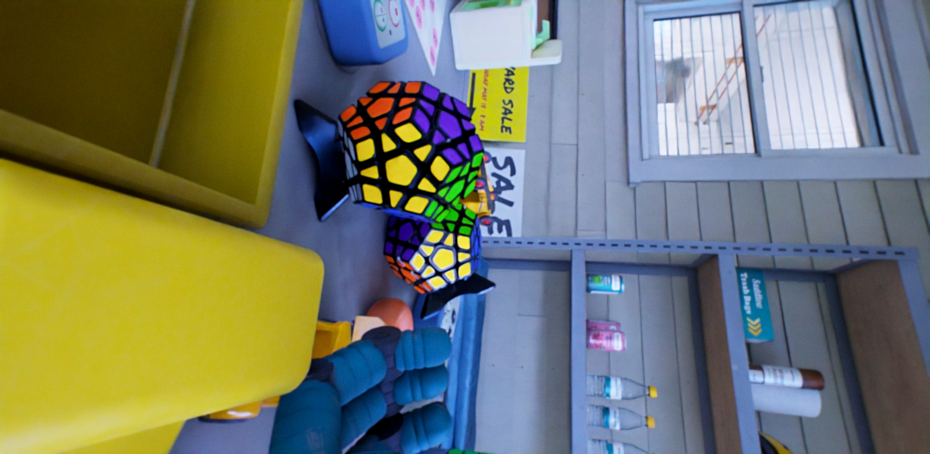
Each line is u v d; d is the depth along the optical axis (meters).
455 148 0.223
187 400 0.063
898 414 1.313
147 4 0.111
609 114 1.977
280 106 0.111
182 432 0.167
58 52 0.093
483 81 2.096
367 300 0.315
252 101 0.111
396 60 0.364
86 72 0.097
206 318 0.065
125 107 0.105
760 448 1.176
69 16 0.095
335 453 0.105
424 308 0.360
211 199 0.090
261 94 0.111
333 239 0.267
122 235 0.053
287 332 0.084
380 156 0.216
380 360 0.144
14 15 0.086
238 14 0.119
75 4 0.096
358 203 0.237
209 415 0.163
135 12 0.108
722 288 1.311
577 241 1.431
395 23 0.287
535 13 0.569
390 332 0.154
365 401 0.151
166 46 0.115
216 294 0.067
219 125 0.111
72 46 0.095
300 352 0.088
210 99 0.114
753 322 1.334
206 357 0.065
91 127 0.098
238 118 0.111
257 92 0.112
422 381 0.159
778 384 1.307
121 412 0.054
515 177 1.937
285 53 0.114
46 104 0.091
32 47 0.089
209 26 0.120
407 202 0.221
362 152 0.212
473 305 1.432
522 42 0.527
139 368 0.056
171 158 0.112
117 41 0.104
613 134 1.942
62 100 0.093
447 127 0.223
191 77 0.117
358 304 0.302
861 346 1.453
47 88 0.091
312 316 0.092
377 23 0.258
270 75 0.112
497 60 0.544
